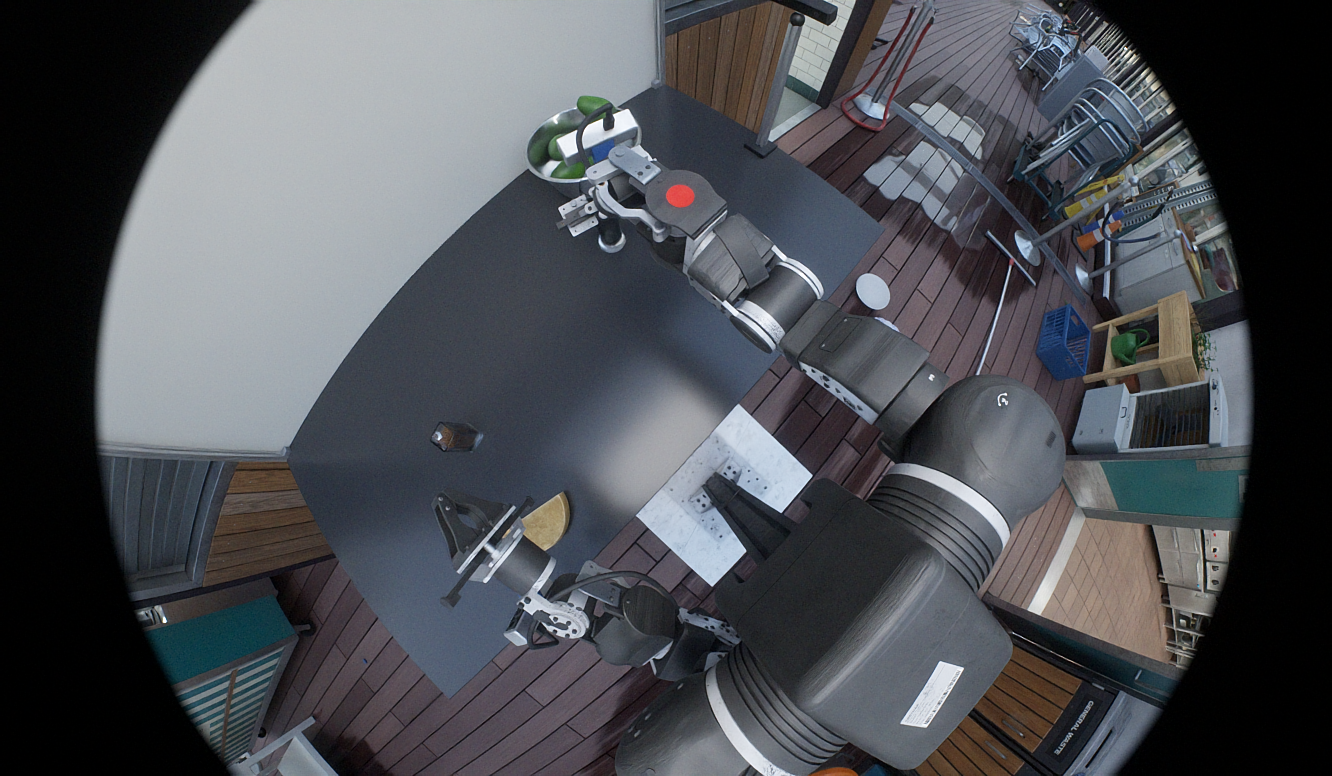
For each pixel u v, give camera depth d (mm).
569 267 587
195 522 357
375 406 543
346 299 483
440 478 524
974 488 145
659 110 659
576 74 512
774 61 960
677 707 159
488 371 555
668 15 573
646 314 572
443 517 288
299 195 288
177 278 164
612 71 562
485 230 602
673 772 123
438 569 498
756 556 304
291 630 948
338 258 417
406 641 470
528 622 309
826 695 103
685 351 562
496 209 611
